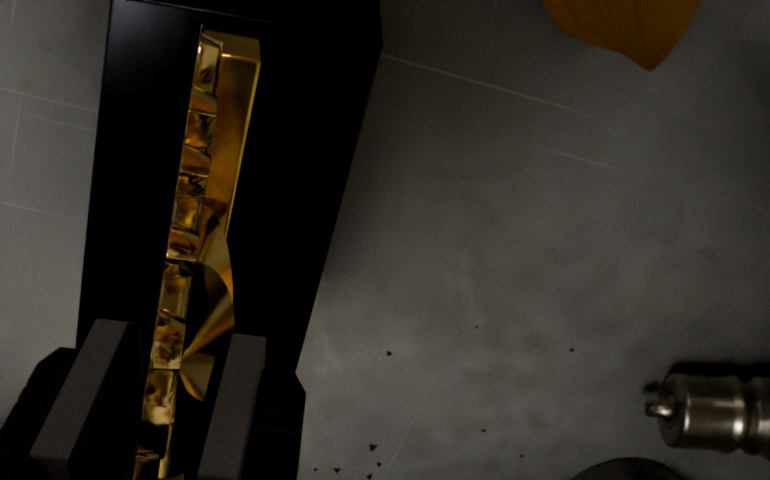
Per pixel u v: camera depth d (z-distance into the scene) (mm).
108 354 142
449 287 290
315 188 192
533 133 260
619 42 242
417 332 300
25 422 133
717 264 284
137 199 194
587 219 276
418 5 240
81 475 122
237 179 177
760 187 269
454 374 310
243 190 192
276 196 193
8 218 276
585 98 254
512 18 241
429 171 267
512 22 242
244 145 173
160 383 124
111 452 139
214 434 127
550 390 313
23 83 252
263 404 140
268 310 210
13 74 251
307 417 321
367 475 336
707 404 291
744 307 293
